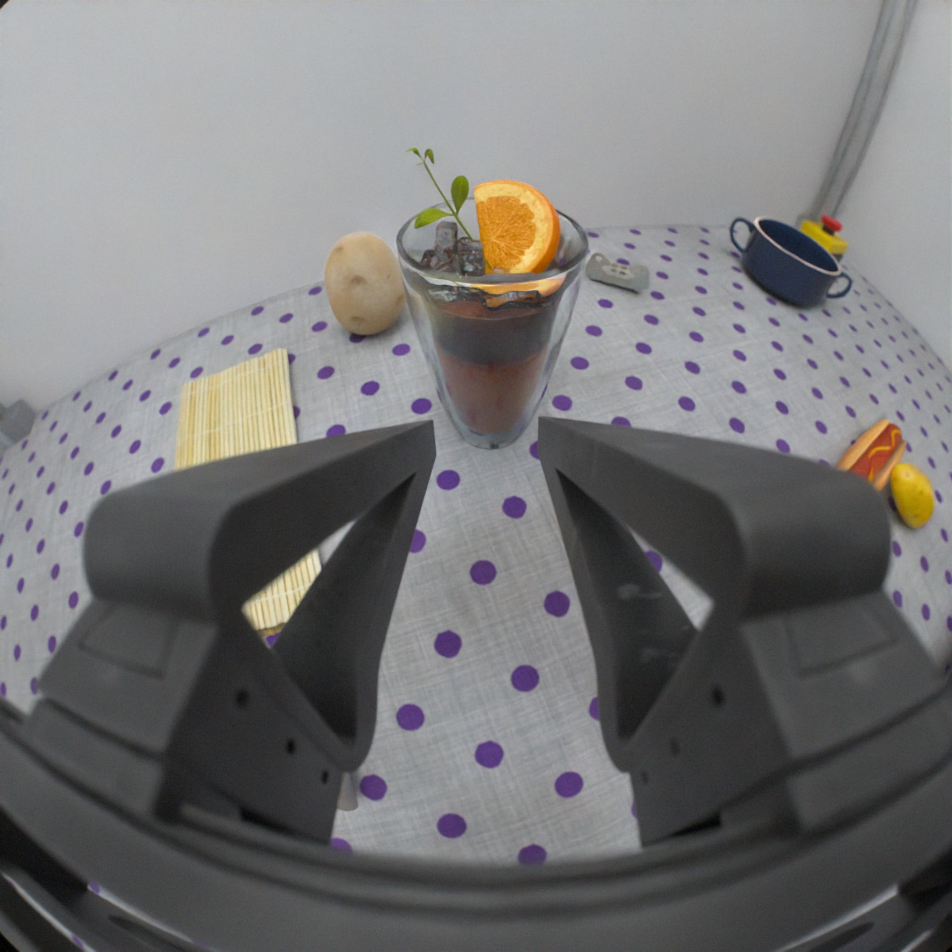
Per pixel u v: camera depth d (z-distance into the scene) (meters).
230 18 0.145
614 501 0.053
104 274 0.271
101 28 0.089
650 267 0.419
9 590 0.214
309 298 0.390
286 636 0.060
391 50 0.224
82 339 0.307
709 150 0.386
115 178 0.207
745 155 0.397
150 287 0.313
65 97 0.117
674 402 0.313
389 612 0.071
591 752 0.190
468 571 0.246
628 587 0.064
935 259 0.330
